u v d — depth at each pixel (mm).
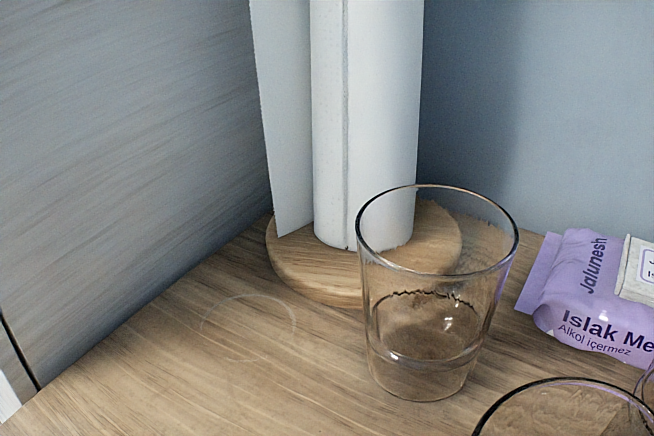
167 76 334
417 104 341
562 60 355
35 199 275
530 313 325
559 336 322
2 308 271
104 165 314
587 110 363
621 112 347
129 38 297
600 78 345
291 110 363
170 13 317
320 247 393
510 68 381
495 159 426
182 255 402
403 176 359
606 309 301
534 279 351
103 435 274
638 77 327
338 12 296
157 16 309
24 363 306
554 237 390
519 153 412
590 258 338
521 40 365
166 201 370
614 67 334
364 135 335
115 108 307
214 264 404
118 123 313
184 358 327
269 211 463
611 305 302
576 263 334
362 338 341
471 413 290
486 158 430
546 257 370
